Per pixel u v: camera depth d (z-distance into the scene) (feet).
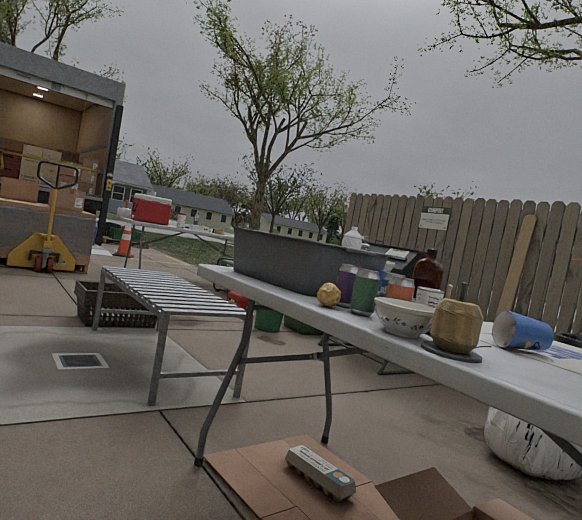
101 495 4.572
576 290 9.825
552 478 6.645
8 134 37.329
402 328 3.131
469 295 11.875
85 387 7.061
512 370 2.749
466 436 7.967
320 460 5.539
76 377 7.385
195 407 7.120
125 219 18.649
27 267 16.426
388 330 3.258
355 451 6.590
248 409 7.394
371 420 7.895
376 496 5.398
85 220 17.251
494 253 11.440
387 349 3.029
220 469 5.344
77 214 17.058
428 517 3.754
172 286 9.091
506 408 2.345
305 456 5.570
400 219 14.065
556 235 10.282
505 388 2.360
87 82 27.835
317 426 7.223
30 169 27.911
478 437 8.025
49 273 16.309
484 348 3.339
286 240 4.679
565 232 10.134
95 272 18.388
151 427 6.184
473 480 6.367
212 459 5.534
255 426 6.809
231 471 5.344
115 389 7.192
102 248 26.701
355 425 7.545
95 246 27.115
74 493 4.527
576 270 9.868
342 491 5.036
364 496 5.347
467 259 12.036
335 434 7.047
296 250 4.548
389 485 3.918
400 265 11.132
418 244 13.398
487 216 11.705
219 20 56.472
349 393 9.117
